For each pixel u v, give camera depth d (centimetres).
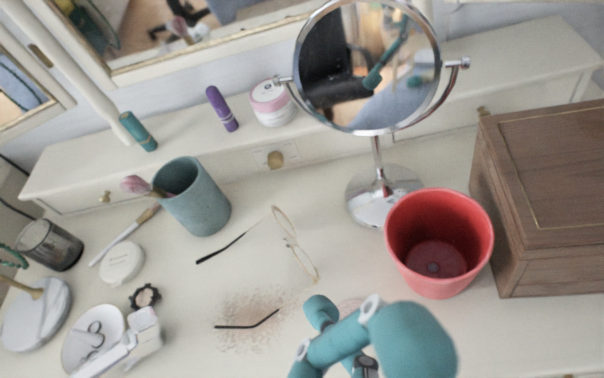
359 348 14.6
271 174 59.4
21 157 74.1
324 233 50.1
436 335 10.0
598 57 44.6
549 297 38.0
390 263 45.0
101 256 58.0
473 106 50.1
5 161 70.2
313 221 51.8
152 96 63.6
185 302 49.5
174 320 48.3
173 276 52.6
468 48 52.1
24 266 45.9
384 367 10.3
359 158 56.4
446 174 50.5
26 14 43.1
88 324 50.5
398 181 49.7
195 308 48.6
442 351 9.8
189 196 47.7
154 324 43.1
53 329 51.4
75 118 66.6
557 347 35.2
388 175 50.7
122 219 62.6
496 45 50.9
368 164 55.2
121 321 49.1
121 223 62.1
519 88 47.8
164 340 47.0
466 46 52.4
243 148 53.5
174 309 49.3
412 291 42.3
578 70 44.8
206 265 52.2
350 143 55.1
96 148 62.6
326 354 15.5
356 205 49.7
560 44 47.7
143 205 63.3
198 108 61.3
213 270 51.4
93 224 63.9
